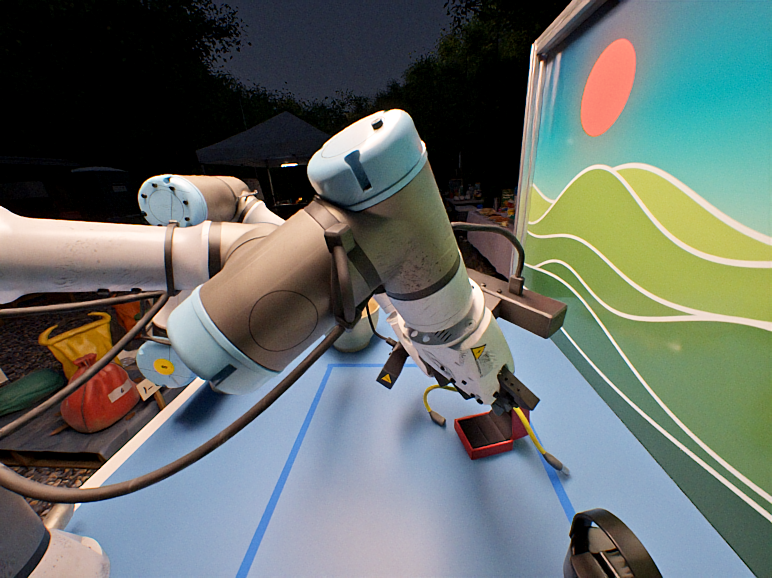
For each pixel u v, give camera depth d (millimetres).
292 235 137
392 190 131
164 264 197
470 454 409
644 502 343
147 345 411
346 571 302
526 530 325
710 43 302
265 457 438
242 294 128
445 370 275
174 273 202
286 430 484
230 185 441
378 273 150
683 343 344
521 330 730
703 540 305
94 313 1694
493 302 275
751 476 278
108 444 1337
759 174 263
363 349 700
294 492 385
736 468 291
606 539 271
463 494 367
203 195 364
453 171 10755
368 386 572
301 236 135
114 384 1452
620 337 450
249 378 136
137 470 433
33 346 2652
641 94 393
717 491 310
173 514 369
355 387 572
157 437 490
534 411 484
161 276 199
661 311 373
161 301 197
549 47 620
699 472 330
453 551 312
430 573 296
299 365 135
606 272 477
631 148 414
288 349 141
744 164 275
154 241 196
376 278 152
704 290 317
